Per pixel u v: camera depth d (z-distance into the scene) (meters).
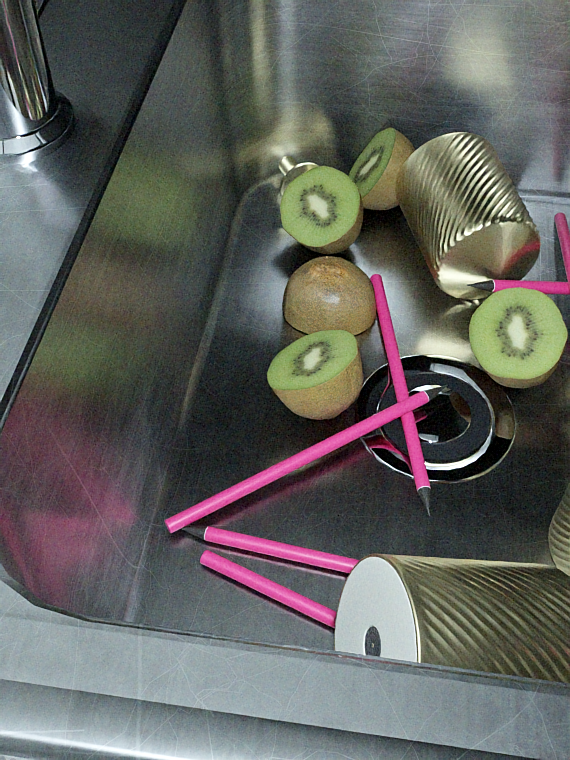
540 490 0.475
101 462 0.388
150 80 0.421
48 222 0.354
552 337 0.493
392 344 0.532
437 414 0.503
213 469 0.485
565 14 0.534
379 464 0.487
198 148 0.510
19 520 0.310
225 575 0.446
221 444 0.496
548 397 0.515
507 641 0.322
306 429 0.502
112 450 0.401
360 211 0.564
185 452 0.493
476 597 0.327
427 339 0.544
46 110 0.377
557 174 0.613
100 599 0.398
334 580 0.443
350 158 0.628
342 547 0.455
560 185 0.619
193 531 0.455
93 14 0.454
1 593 0.254
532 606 0.334
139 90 0.412
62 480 0.347
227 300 0.566
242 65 0.568
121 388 0.407
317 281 0.530
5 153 0.373
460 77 0.573
